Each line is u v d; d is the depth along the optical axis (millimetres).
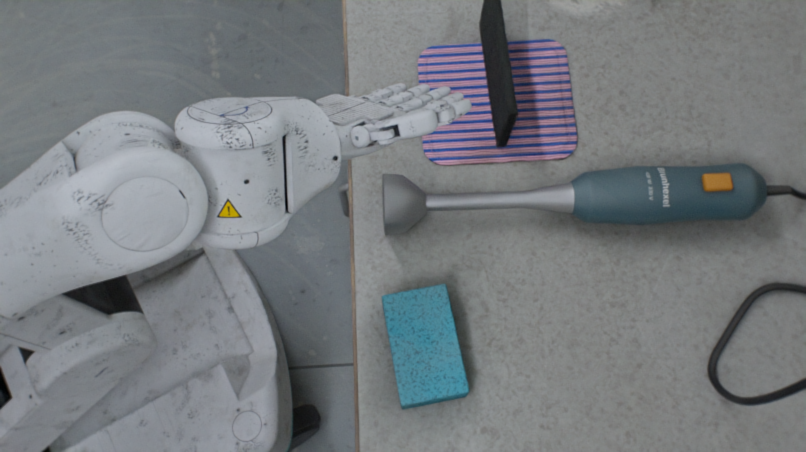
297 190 613
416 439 801
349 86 935
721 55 939
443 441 800
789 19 953
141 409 1326
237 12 2015
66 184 518
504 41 845
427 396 776
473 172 896
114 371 1140
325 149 624
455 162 896
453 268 859
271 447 1320
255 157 564
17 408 1122
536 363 824
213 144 550
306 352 1729
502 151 900
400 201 819
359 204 885
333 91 1939
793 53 938
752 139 904
